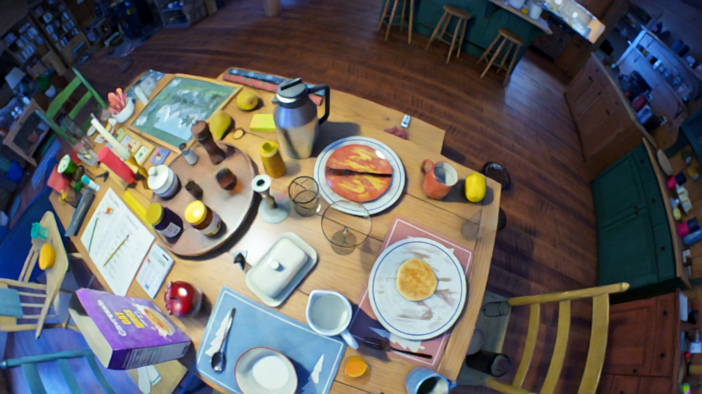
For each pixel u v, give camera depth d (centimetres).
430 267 60.7
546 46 280.1
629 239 111.7
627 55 137.1
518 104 216.8
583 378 37.0
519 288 136.2
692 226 51.4
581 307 130.4
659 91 95.2
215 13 271.8
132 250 55.7
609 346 92.3
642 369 53.6
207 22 256.9
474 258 64.6
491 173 148.4
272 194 67.3
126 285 51.0
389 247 61.5
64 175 57.4
